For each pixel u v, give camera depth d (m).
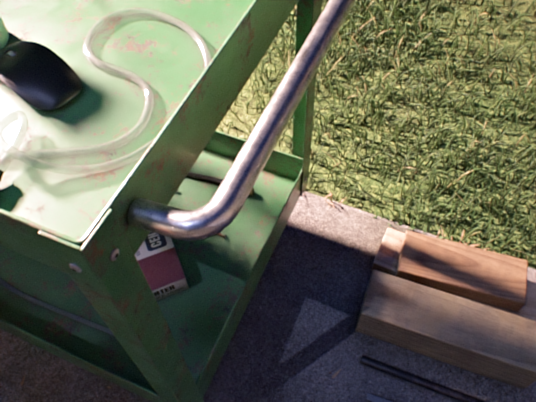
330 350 0.966
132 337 0.484
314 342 0.975
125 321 0.447
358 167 1.187
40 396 0.931
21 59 0.521
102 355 0.831
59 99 0.505
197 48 0.558
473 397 0.905
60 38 0.571
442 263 0.977
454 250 0.992
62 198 0.453
